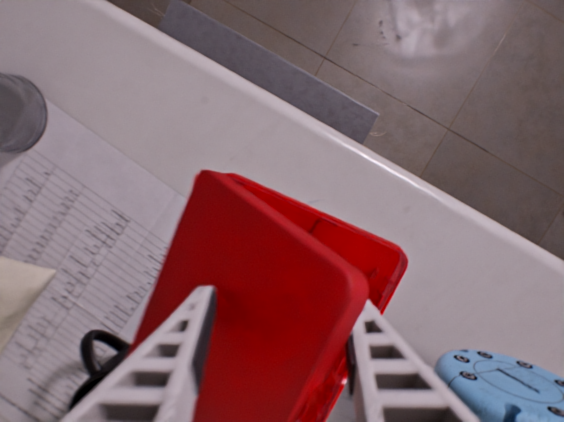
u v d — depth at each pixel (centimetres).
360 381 9.3
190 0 119.4
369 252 15.7
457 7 117.8
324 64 120.7
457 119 121.7
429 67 120.0
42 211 41.3
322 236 15.7
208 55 40.4
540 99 120.3
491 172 123.3
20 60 39.6
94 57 39.4
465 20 118.2
